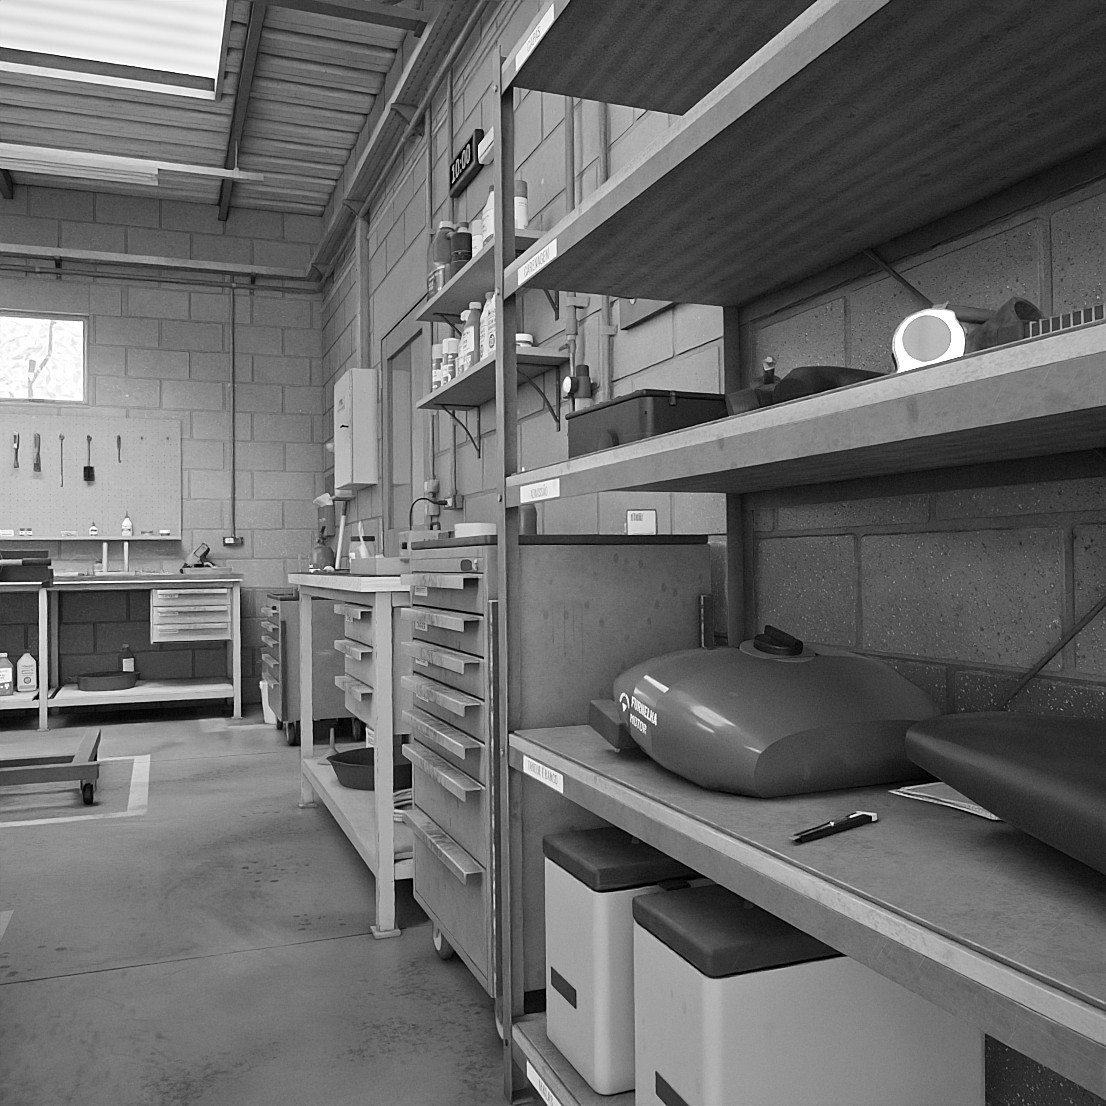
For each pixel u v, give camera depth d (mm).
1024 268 1302
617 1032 1458
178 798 3960
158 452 6528
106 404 6438
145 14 4559
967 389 729
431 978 2213
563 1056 1574
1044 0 861
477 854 1876
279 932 2500
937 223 1426
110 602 6422
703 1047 1159
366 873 2976
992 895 838
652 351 2295
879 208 1380
